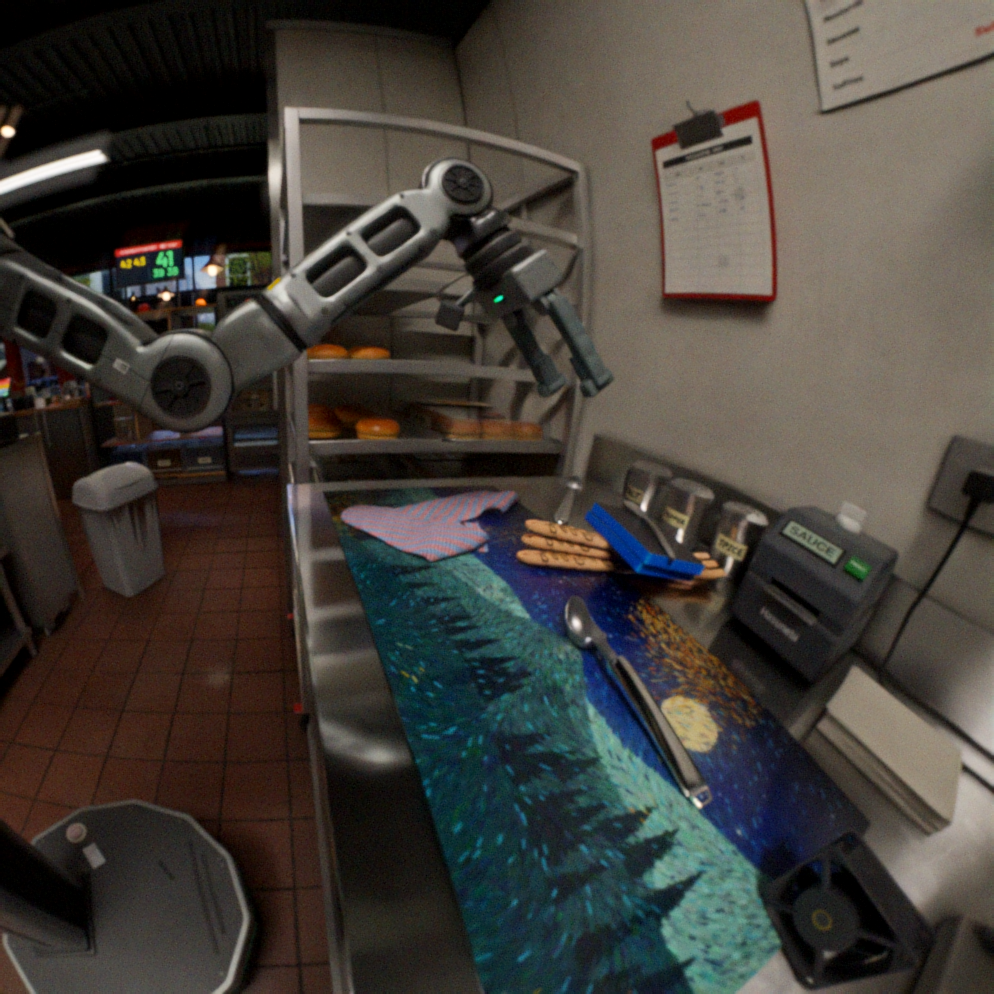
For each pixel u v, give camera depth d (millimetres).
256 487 3432
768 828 74
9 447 1290
